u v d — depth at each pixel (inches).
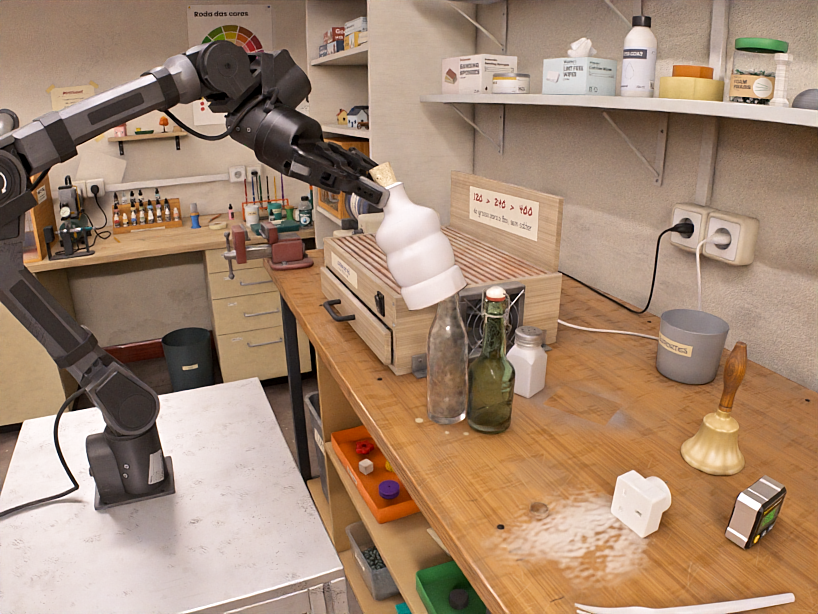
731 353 24.24
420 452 27.07
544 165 56.67
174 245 87.57
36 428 29.75
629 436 28.19
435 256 23.58
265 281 94.61
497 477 25.23
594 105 36.53
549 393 32.54
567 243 55.30
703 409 30.52
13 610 17.80
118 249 85.81
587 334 40.70
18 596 18.47
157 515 23.79
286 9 104.21
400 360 34.33
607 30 45.00
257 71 24.70
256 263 94.34
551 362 36.38
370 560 55.85
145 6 93.09
